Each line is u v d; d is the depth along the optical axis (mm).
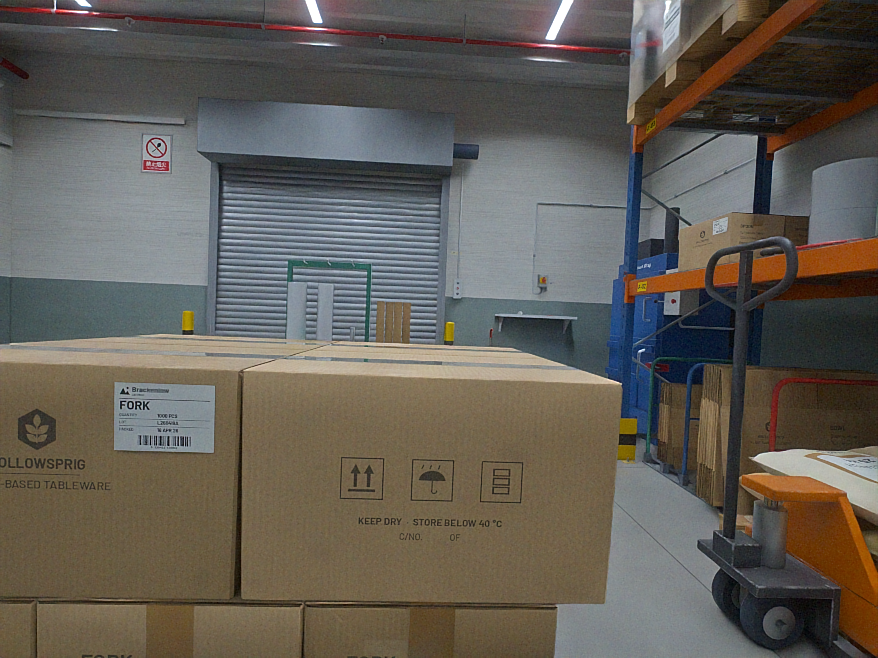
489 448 447
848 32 1912
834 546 1260
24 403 425
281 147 4256
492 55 3978
